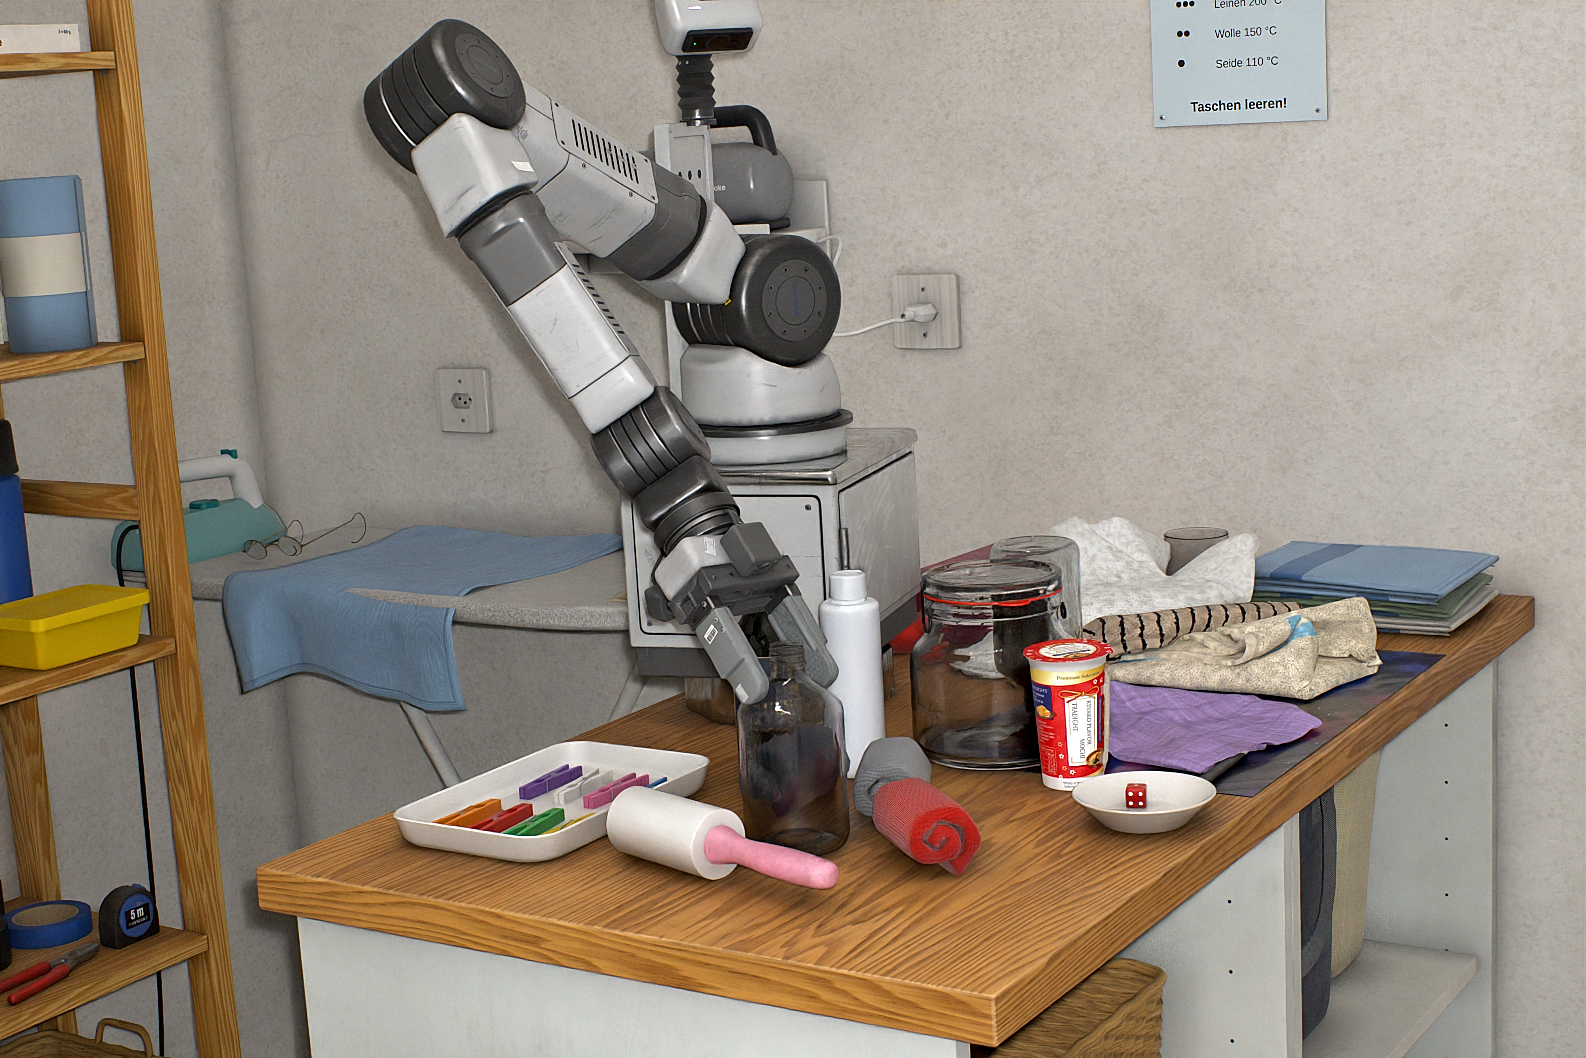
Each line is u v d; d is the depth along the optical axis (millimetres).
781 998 1549
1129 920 1627
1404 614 2334
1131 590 2286
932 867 1711
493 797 1931
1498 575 2491
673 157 2183
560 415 3135
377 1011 1787
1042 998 1517
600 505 3126
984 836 1776
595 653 3177
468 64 1840
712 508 1795
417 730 3049
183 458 3320
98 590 2841
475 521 3250
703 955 1578
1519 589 2481
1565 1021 2539
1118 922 1611
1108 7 2612
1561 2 2348
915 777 1755
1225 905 2026
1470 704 2509
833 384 2104
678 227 2000
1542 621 2474
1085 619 2253
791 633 1807
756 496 2052
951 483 2831
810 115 2844
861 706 1930
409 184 3204
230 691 3419
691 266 2021
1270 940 2009
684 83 2209
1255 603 2276
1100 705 1871
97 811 3218
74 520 3160
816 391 2084
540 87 3054
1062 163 2676
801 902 1652
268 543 3297
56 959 2819
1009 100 2698
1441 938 2575
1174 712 2042
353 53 3216
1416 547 2471
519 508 3203
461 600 2785
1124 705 2056
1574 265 2389
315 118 3274
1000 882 1670
